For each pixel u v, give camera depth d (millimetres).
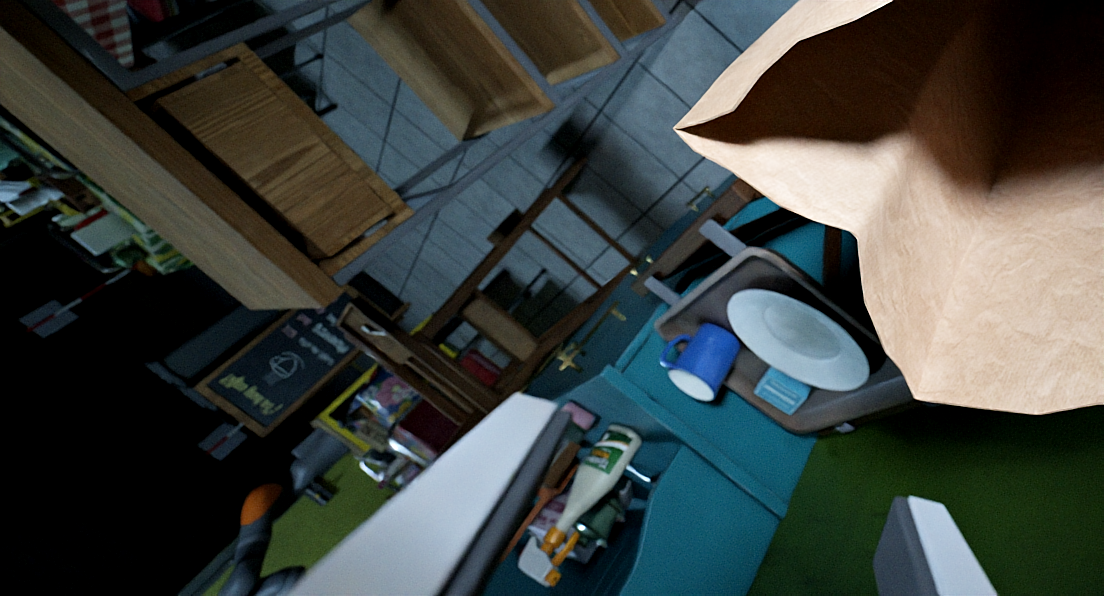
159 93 1015
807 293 840
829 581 911
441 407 2148
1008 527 746
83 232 2470
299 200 1079
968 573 62
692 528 1035
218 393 3786
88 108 936
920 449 975
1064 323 236
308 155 1104
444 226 3416
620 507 1343
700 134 215
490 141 2701
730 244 847
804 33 168
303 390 3971
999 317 256
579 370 1328
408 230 1193
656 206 2484
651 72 2043
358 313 1955
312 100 3160
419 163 3094
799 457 1195
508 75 1449
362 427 2928
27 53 898
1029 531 721
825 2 184
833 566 928
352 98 2976
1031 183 324
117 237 2534
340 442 3789
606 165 2457
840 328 820
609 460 1109
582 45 1663
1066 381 218
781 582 992
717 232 841
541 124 1447
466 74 1515
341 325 2077
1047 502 731
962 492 843
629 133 2279
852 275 1487
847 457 1109
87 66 933
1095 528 663
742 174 215
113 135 967
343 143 1148
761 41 247
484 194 3010
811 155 240
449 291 3972
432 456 2886
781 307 875
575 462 1422
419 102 2748
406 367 2141
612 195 2565
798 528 1064
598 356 1310
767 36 248
